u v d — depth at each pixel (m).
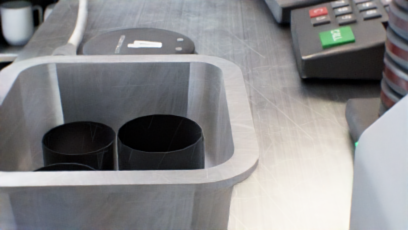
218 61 0.480
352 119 0.515
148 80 0.484
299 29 0.690
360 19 0.675
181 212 0.353
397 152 0.299
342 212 0.437
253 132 0.381
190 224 0.357
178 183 0.332
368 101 0.533
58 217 0.352
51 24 0.784
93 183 0.332
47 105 0.485
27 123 0.472
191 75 0.484
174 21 0.794
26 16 1.793
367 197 0.310
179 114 0.492
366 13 0.677
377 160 0.307
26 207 0.349
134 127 0.401
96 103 0.488
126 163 0.373
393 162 0.296
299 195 0.455
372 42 0.614
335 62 0.619
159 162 0.364
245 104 0.415
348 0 0.738
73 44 0.672
